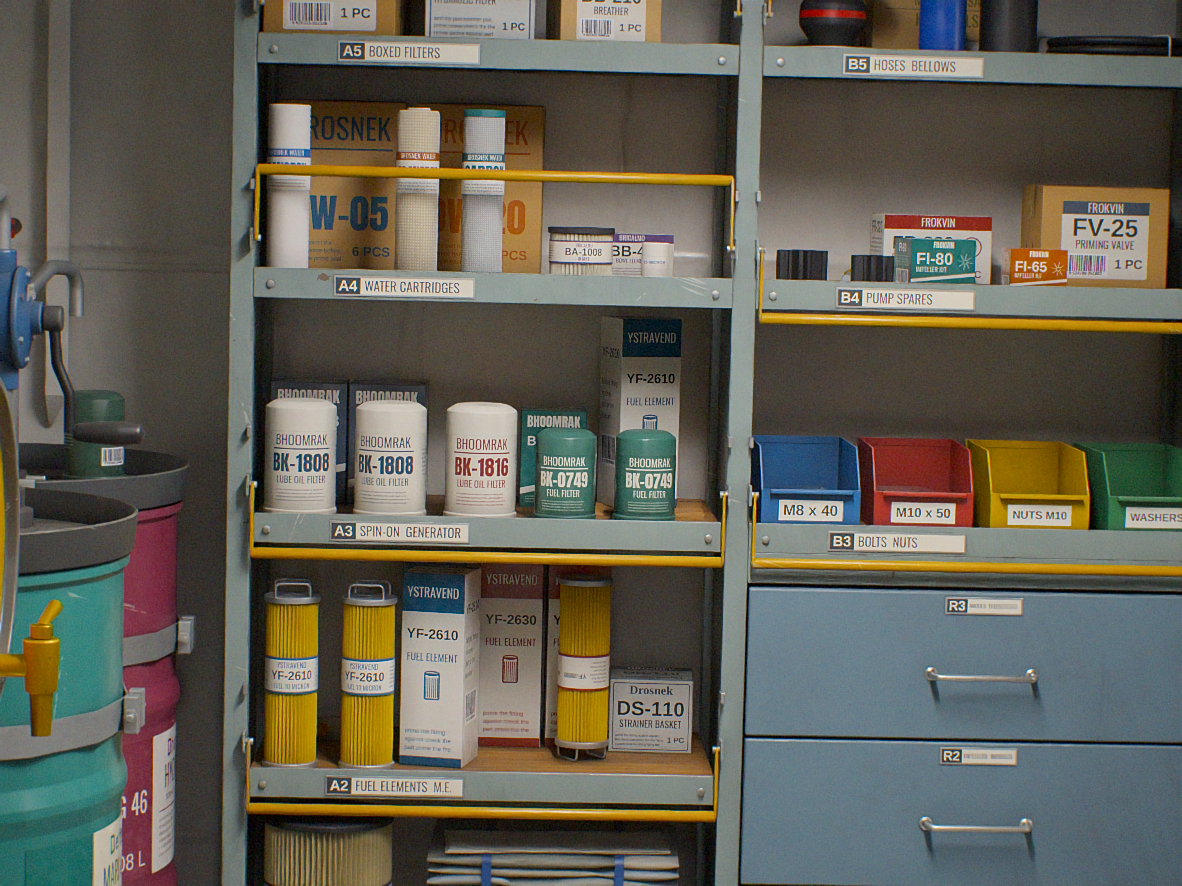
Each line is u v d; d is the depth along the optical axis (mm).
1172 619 4280
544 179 4202
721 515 4527
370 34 4218
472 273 4219
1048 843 4303
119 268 4617
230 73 4598
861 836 4293
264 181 4572
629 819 4272
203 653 4678
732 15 4527
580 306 4649
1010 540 4279
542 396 4659
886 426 4682
